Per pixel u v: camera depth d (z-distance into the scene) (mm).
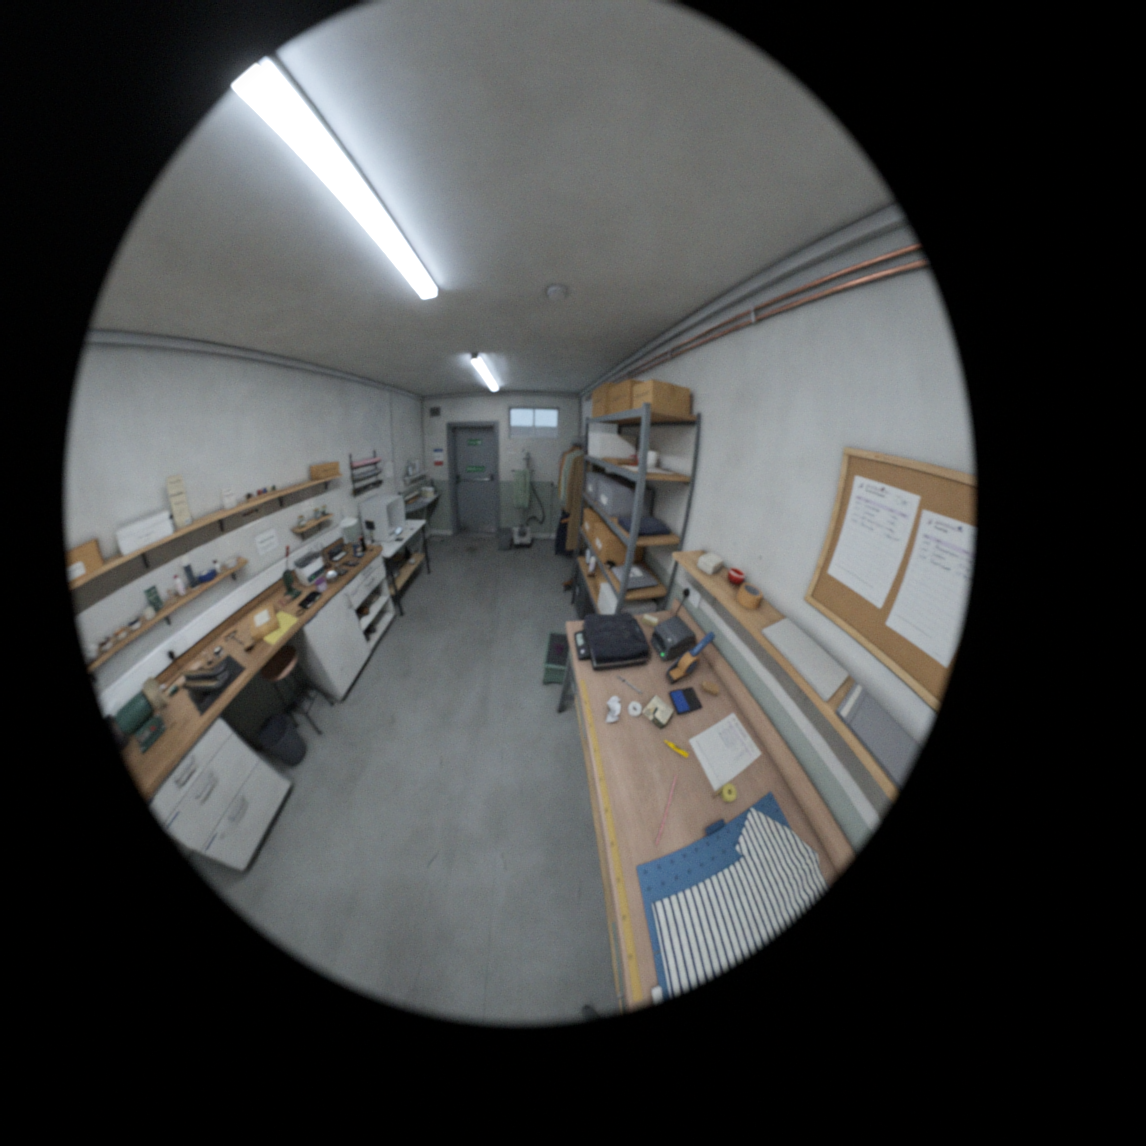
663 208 348
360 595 1603
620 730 602
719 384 804
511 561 3616
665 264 590
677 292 735
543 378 2866
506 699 1494
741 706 495
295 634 990
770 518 556
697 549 1024
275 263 337
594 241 575
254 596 854
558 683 1630
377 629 1890
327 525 1752
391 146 184
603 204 404
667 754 466
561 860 464
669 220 383
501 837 591
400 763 903
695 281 614
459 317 1214
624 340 1433
